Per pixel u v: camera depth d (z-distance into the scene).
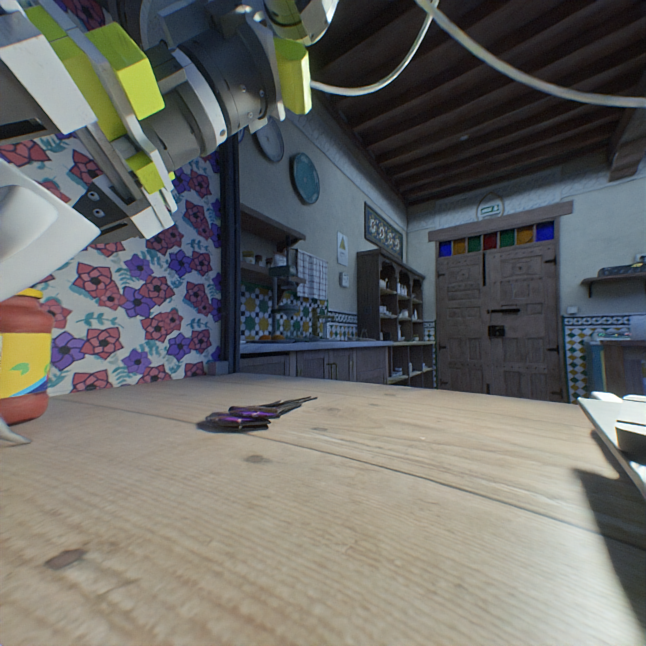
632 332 1.973
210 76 0.248
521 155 3.856
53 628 0.125
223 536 0.162
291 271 1.680
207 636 0.115
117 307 0.687
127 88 0.197
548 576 0.144
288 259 1.700
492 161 3.971
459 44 2.506
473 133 3.445
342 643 0.111
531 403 0.490
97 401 0.528
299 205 2.440
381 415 0.393
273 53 0.263
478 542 0.160
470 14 2.296
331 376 1.605
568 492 0.216
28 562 0.160
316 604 0.124
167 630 0.118
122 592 0.135
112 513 0.190
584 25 2.499
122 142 0.230
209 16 0.250
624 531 0.181
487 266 4.156
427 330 4.525
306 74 0.269
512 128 3.332
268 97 0.278
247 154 1.997
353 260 3.216
